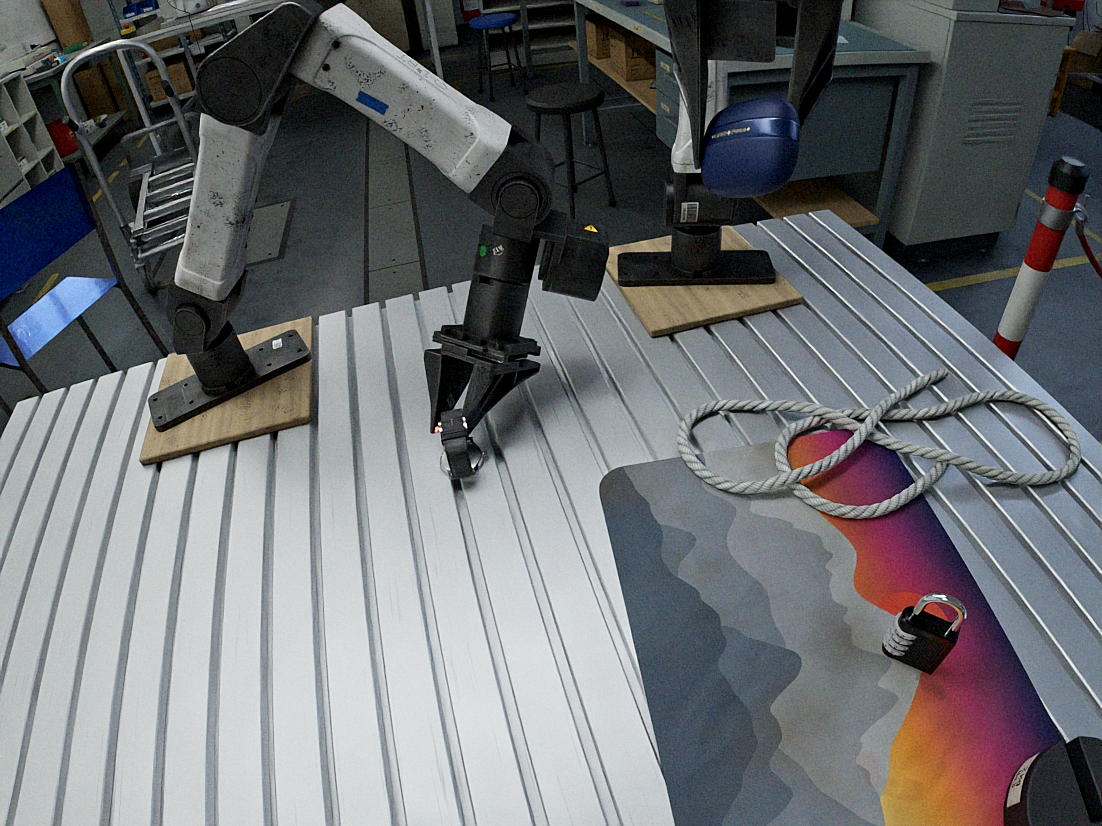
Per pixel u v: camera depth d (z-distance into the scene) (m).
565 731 0.435
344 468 0.637
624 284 0.806
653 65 3.307
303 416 0.683
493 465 0.624
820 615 0.477
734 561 0.520
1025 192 2.618
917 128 1.920
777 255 0.860
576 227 0.596
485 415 0.693
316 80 0.474
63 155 3.842
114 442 0.697
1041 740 0.379
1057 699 0.400
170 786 0.413
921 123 1.894
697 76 0.316
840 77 1.688
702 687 0.446
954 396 0.638
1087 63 3.823
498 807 0.400
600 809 0.394
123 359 2.195
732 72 1.623
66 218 1.445
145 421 0.719
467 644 0.490
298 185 3.199
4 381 2.193
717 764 0.405
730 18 0.324
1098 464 0.551
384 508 0.596
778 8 0.329
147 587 0.546
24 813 0.392
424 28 5.081
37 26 4.046
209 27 4.890
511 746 0.430
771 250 0.870
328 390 0.728
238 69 0.451
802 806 0.378
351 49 0.459
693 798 0.391
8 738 0.436
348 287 2.379
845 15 1.925
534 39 4.590
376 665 0.494
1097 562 0.475
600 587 0.531
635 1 2.185
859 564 0.505
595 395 0.684
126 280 2.661
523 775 0.425
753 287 0.787
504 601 0.515
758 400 0.640
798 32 0.288
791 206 2.153
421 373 0.735
